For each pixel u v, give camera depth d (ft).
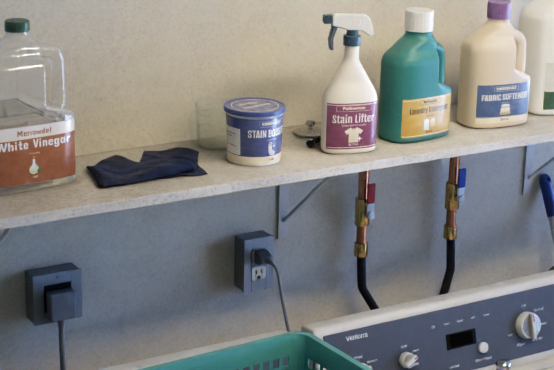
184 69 9.244
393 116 9.398
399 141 9.434
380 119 9.506
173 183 8.518
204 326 9.873
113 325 9.493
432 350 10.182
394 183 10.392
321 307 10.356
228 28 9.329
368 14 9.869
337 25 8.949
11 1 8.511
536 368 10.541
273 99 9.060
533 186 11.113
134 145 9.207
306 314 10.303
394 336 10.015
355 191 10.228
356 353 9.860
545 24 10.007
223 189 8.541
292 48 9.626
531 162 11.011
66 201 8.155
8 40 8.569
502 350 10.500
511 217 11.081
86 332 9.401
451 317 10.260
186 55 9.224
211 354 8.584
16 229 8.937
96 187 8.410
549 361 10.659
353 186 10.207
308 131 9.568
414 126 9.424
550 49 10.053
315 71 9.772
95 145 9.063
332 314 10.426
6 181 8.202
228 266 9.840
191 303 9.766
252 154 8.850
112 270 9.375
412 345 10.094
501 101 9.811
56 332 9.284
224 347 9.404
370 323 9.923
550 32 10.016
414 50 9.314
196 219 9.603
